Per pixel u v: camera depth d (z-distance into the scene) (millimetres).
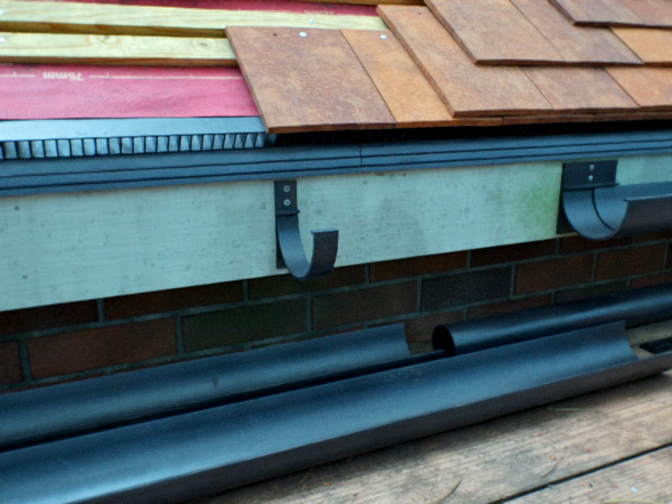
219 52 795
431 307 1175
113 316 928
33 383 908
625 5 1105
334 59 815
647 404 849
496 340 959
